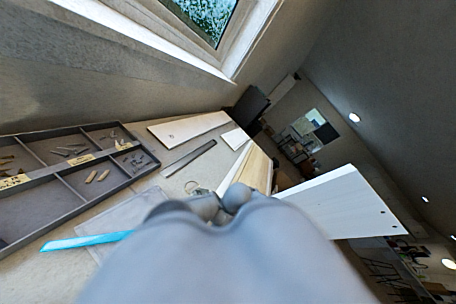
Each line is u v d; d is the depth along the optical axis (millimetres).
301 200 165
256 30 522
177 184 333
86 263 159
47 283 132
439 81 962
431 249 4226
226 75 683
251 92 1081
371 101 1912
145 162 305
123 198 234
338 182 130
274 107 4308
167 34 333
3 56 139
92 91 243
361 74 1661
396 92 1398
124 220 214
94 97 255
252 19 508
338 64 1911
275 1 453
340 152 4063
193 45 427
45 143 200
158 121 429
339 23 1337
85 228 177
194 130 521
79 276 149
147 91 351
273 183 1790
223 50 599
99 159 230
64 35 157
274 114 4432
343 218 152
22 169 167
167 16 320
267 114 4544
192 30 408
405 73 1151
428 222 3639
